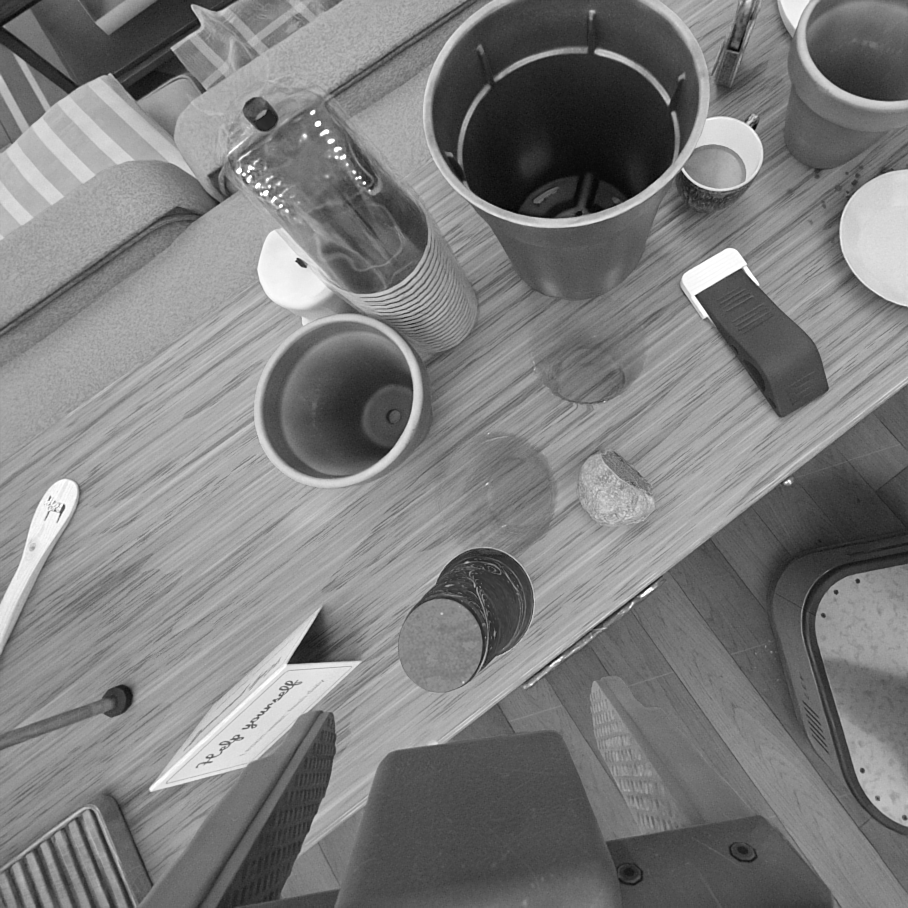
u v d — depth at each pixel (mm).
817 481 1179
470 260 437
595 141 400
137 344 528
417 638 274
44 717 391
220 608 396
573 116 380
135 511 418
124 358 526
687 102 292
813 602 895
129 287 543
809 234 415
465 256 438
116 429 435
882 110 326
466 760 78
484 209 269
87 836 369
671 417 395
